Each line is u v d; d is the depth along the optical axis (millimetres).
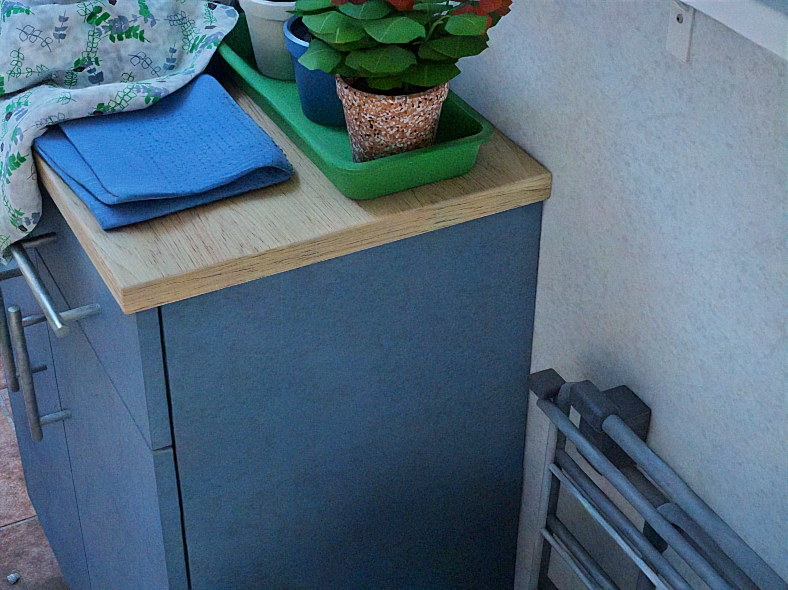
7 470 2175
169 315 1082
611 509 1128
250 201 1138
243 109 1216
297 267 1102
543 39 1143
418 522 1348
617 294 1143
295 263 1099
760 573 966
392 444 1275
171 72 1294
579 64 1105
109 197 1103
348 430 1239
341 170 1107
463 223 1177
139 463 1209
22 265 1233
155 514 1204
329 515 1283
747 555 979
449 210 1146
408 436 1279
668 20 987
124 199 1085
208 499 1201
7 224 1236
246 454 1195
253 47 1317
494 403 1312
